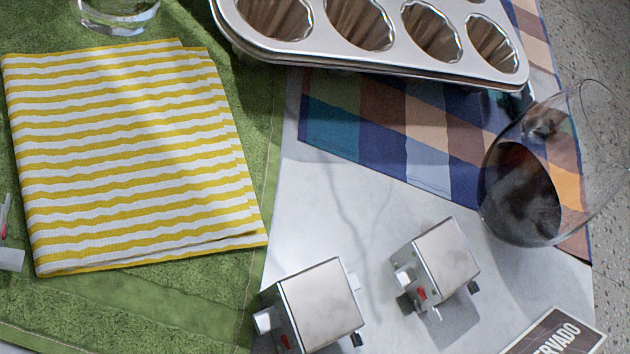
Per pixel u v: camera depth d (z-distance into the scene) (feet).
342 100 1.320
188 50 1.336
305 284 1.020
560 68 4.802
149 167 1.194
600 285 3.783
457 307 1.121
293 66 1.356
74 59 1.301
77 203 1.155
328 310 1.007
